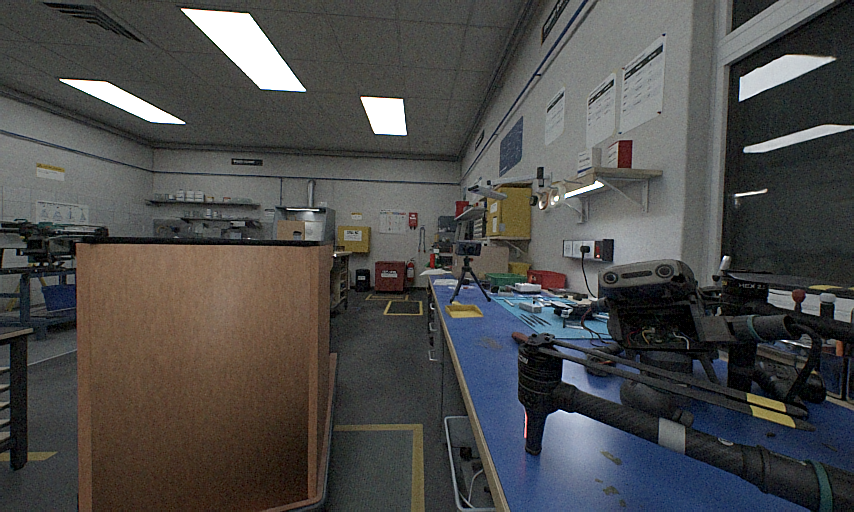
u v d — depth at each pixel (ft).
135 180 16.560
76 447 4.135
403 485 3.625
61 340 8.273
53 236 8.835
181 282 2.381
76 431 4.470
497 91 10.322
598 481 0.919
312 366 2.726
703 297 1.523
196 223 17.630
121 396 2.278
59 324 9.728
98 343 2.224
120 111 13.382
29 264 11.572
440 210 18.810
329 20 7.526
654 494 0.876
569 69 5.302
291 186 18.173
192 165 17.767
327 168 18.290
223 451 2.513
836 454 1.072
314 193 18.273
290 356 2.663
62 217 13.210
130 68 9.919
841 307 1.990
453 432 3.752
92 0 7.059
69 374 6.280
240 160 17.932
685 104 2.953
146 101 12.301
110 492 2.273
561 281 5.032
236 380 2.529
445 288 4.835
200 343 2.436
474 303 3.661
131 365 2.292
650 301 1.421
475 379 1.593
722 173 2.824
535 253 6.619
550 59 6.102
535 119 6.821
